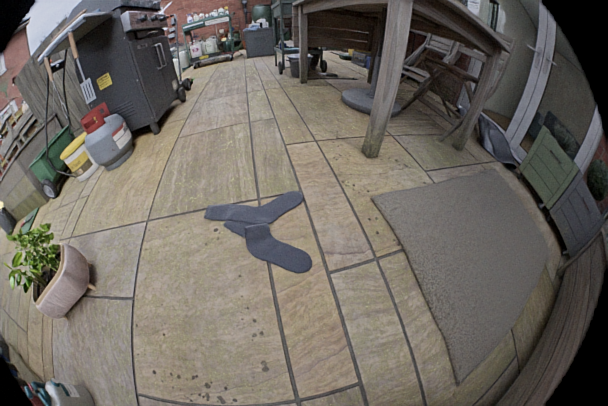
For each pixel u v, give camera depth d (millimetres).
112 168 835
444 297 387
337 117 1027
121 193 707
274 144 854
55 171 683
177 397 259
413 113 1141
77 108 842
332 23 1141
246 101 1240
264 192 665
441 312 362
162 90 1008
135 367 286
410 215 573
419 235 522
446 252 476
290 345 369
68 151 654
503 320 278
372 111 645
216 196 663
